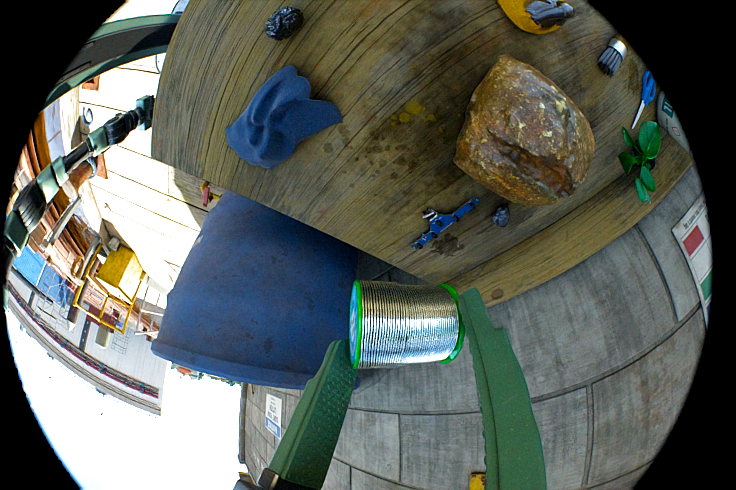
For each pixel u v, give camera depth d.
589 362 0.157
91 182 0.610
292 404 0.924
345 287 0.478
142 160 0.736
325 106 0.140
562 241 0.231
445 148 0.180
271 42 0.084
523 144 0.099
